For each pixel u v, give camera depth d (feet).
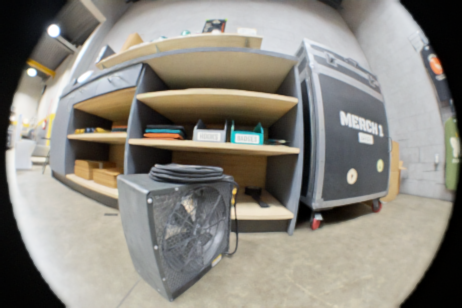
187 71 2.363
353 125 1.826
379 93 1.880
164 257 0.658
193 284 0.819
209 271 1.053
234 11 4.013
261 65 2.110
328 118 1.823
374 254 0.773
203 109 2.586
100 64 3.085
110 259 0.755
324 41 4.013
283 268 1.089
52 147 1.728
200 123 2.308
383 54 2.651
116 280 0.539
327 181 1.788
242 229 1.972
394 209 1.697
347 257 0.976
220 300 0.680
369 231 1.341
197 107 2.478
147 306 0.430
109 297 0.311
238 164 3.743
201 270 0.945
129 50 3.010
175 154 3.734
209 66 2.226
